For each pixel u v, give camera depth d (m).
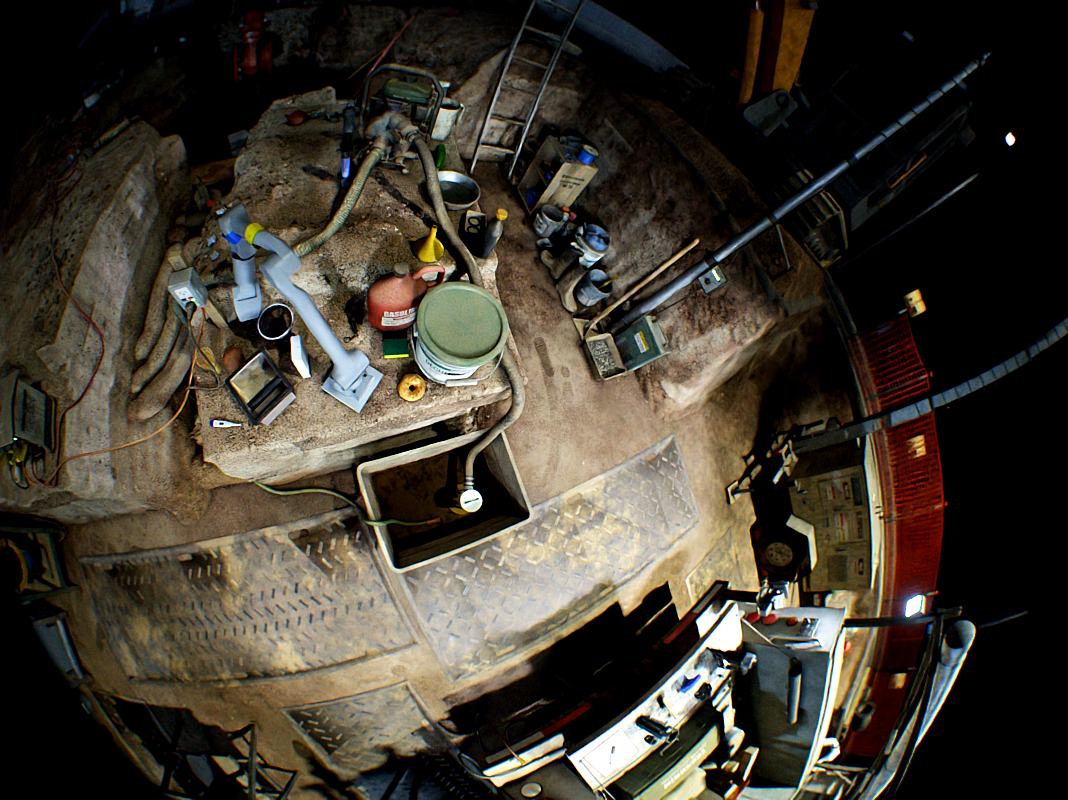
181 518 0.862
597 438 2.238
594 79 2.190
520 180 2.820
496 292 1.220
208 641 0.657
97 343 0.434
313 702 0.805
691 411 2.767
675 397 2.499
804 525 2.233
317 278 0.849
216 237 0.663
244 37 0.738
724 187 1.761
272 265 0.467
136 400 0.654
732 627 1.166
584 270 2.275
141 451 0.643
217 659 0.630
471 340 0.834
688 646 1.321
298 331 0.839
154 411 0.735
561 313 2.504
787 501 2.541
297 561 1.161
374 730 0.860
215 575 0.877
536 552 1.749
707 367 2.198
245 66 0.970
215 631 0.717
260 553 1.074
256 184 0.786
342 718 0.822
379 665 1.104
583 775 0.569
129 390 0.634
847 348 3.212
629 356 2.444
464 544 1.268
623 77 2.541
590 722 0.932
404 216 1.053
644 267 2.434
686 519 2.350
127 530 0.611
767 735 0.760
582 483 2.053
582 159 2.278
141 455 0.637
